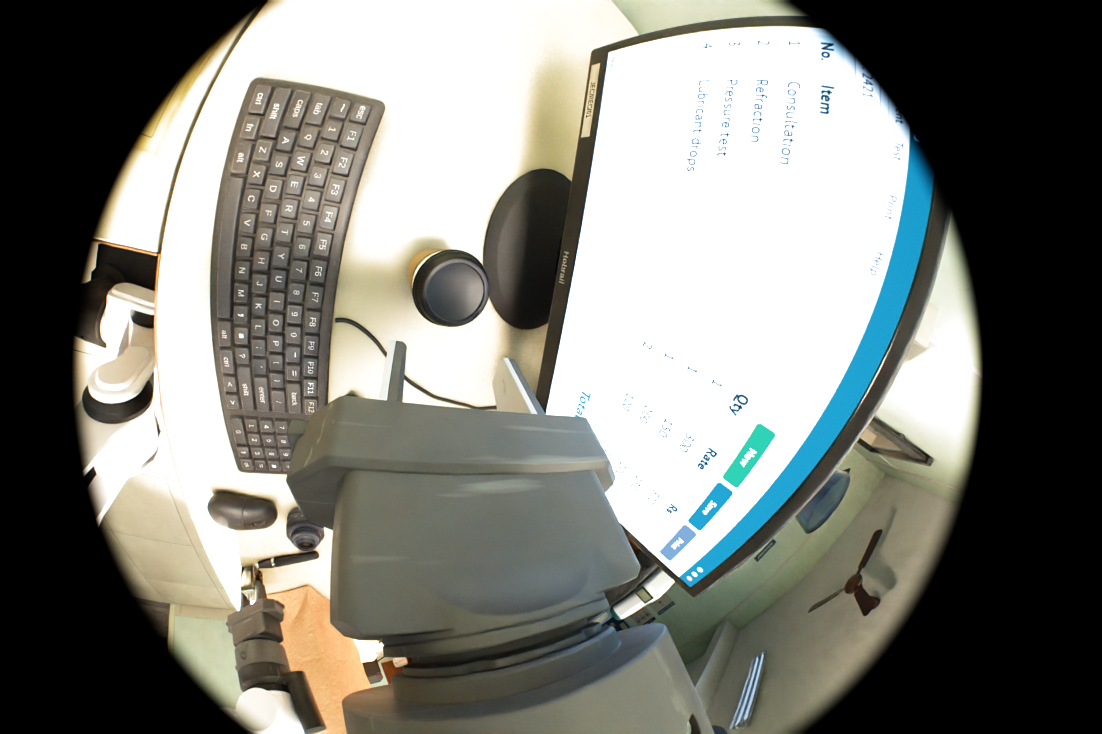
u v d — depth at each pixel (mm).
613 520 80
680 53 104
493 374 419
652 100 137
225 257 156
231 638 871
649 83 132
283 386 239
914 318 58
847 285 85
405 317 307
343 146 170
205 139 101
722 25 73
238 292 176
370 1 103
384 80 165
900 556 880
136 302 271
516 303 363
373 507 57
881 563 1082
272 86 106
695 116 120
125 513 458
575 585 56
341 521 52
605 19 201
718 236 138
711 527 173
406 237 264
